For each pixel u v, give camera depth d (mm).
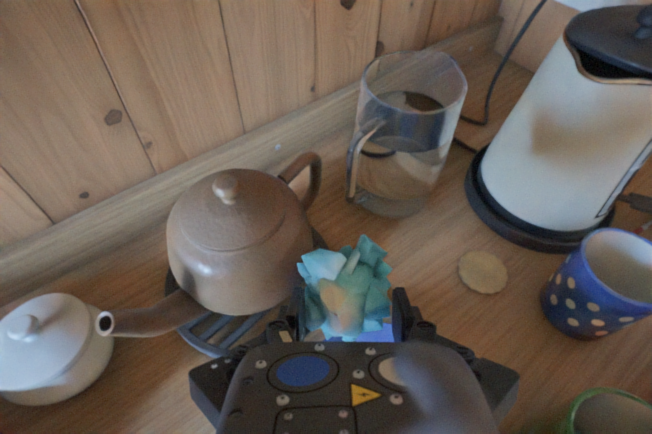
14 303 416
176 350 390
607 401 296
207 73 409
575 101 351
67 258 425
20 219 381
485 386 170
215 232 308
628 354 395
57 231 401
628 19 354
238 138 490
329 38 485
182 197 346
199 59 394
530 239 454
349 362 160
